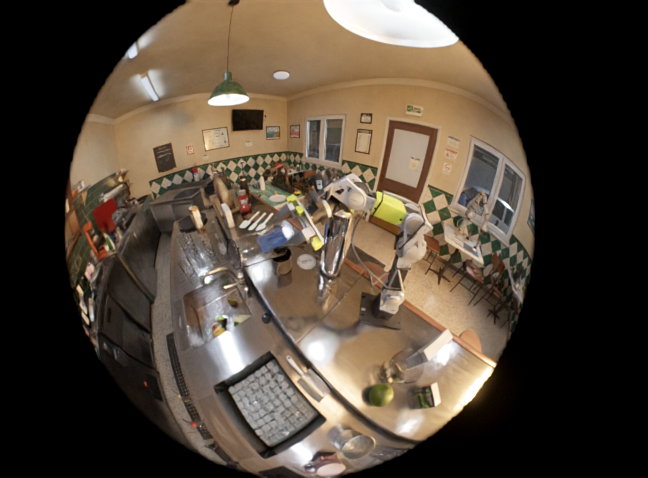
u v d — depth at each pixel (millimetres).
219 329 610
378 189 2618
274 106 3477
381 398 196
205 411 224
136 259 1149
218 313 746
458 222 1542
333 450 140
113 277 642
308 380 386
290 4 411
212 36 635
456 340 279
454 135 1201
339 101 2494
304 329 438
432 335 343
